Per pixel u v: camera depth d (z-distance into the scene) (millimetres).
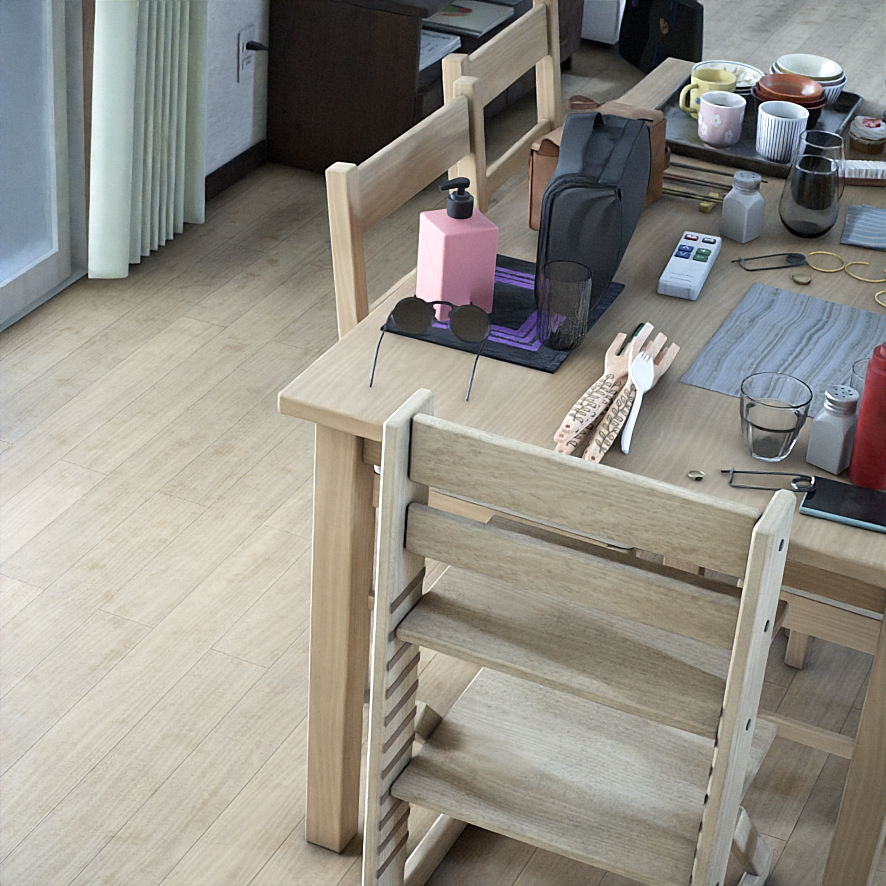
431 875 2746
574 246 2513
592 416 2318
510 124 5216
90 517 3481
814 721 3094
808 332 2611
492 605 2371
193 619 3238
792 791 2943
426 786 2464
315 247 4490
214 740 2974
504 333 2550
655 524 2113
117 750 2938
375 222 2773
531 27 3349
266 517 3515
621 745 2555
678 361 2521
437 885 2729
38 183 4083
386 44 4612
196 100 4317
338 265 2728
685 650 2313
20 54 3889
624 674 2266
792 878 2775
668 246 2823
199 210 4465
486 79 3192
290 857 2761
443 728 2566
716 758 2192
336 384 2418
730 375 2493
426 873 2715
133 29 3949
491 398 2410
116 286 4267
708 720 2200
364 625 2613
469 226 2523
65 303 4186
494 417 2370
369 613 3024
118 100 4018
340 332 2778
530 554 2203
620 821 2426
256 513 3525
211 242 4484
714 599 2127
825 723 3091
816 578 2246
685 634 2161
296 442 3744
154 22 4043
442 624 2332
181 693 3068
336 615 2562
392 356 2488
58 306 4172
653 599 2159
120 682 3081
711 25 6057
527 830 2403
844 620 2648
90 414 3790
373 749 2412
